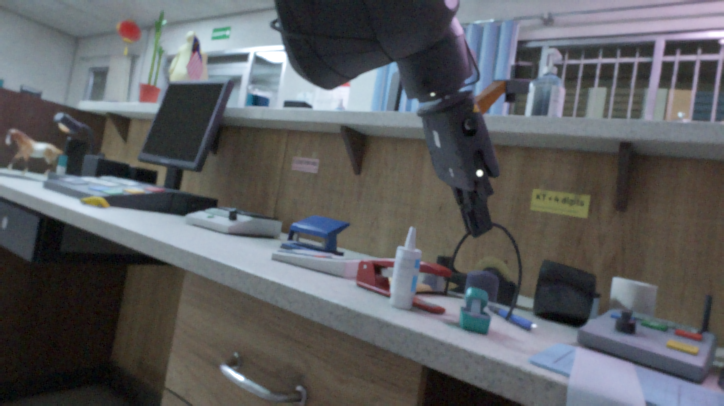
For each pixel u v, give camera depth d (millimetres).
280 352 588
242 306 640
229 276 633
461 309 549
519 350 461
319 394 545
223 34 5224
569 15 2958
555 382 383
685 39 2686
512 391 402
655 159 876
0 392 1571
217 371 652
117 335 1876
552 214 970
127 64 6198
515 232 1009
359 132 1250
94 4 5768
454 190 602
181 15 5544
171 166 1407
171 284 1710
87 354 1798
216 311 670
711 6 2596
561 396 379
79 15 6332
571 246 941
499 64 3146
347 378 525
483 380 417
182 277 1677
